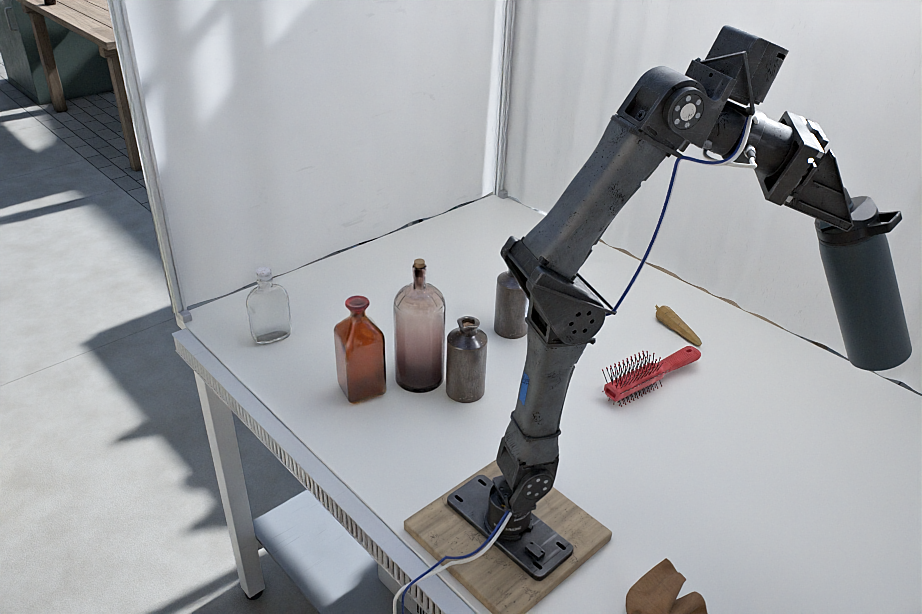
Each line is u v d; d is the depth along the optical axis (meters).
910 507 1.140
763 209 1.485
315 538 1.871
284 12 1.395
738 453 1.228
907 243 1.302
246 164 1.484
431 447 1.218
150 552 2.095
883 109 1.251
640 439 1.249
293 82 1.471
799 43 1.318
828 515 1.122
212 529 2.170
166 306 3.122
